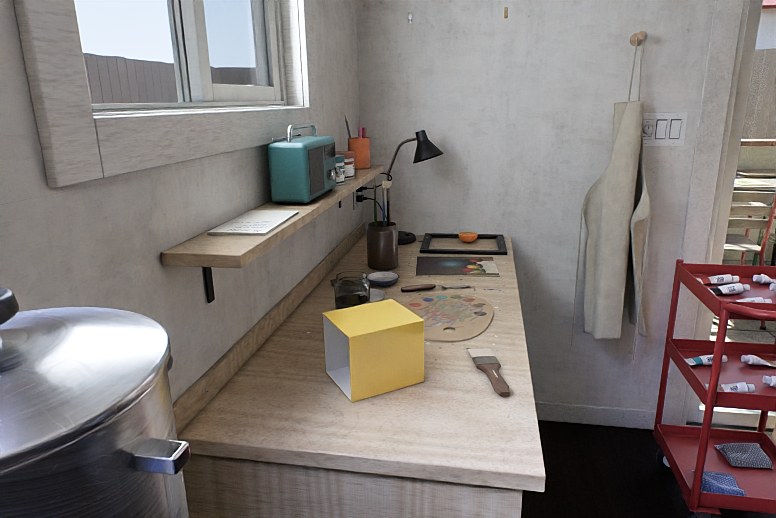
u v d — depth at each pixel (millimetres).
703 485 1669
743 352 1820
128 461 291
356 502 854
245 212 1127
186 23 1015
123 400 280
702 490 1658
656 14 1813
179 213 885
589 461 2021
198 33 1023
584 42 1876
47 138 600
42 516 255
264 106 1314
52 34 598
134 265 775
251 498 892
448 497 819
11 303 303
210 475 895
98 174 675
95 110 752
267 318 1224
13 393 266
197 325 952
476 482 791
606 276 1924
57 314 360
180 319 897
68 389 276
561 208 2043
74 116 633
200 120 909
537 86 1943
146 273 803
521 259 2125
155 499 316
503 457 807
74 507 266
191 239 906
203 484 903
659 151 1926
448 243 2010
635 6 1818
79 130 642
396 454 819
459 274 1641
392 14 1968
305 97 1452
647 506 1794
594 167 1981
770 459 1808
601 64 1885
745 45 1832
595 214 2003
